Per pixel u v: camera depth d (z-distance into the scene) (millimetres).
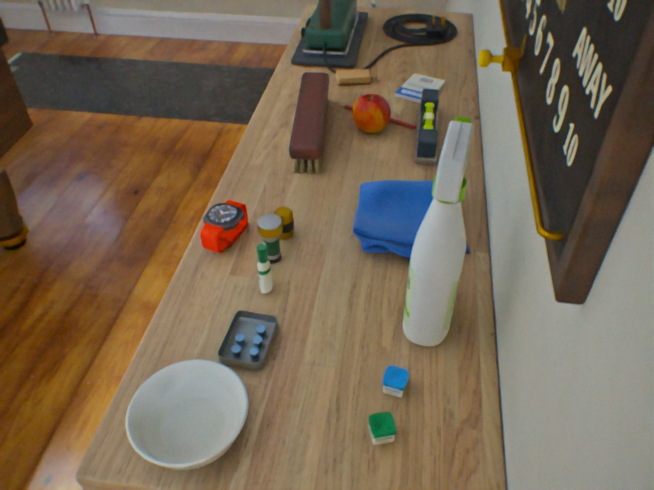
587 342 385
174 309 745
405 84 1178
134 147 2625
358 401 642
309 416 629
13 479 1481
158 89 3025
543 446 463
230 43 3456
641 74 289
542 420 474
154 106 2893
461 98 1149
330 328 719
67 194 2369
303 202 907
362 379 664
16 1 3549
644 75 287
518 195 664
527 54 588
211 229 790
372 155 1002
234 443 606
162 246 2131
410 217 849
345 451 599
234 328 718
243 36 3450
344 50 1263
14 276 2022
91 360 1754
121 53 3365
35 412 1624
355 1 1383
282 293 764
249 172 968
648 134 306
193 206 2304
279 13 3342
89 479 581
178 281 782
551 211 433
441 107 1124
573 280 384
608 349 348
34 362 1750
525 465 513
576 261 373
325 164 983
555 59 468
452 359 683
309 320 729
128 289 1971
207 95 2973
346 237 845
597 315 372
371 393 650
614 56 329
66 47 3433
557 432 431
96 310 1902
